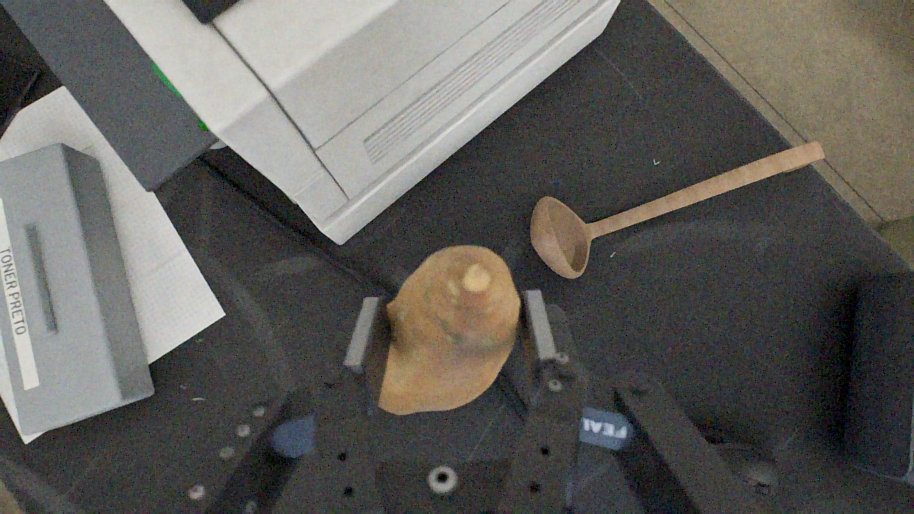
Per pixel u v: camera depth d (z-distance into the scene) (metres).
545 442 0.103
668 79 0.490
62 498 0.404
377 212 0.444
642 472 0.121
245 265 0.443
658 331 0.446
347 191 0.359
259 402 0.123
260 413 0.121
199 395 0.422
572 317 0.445
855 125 1.417
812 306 0.454
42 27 0.315
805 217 0.470
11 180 0.399
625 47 0.495
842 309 0.455
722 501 0.094
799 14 1.476
